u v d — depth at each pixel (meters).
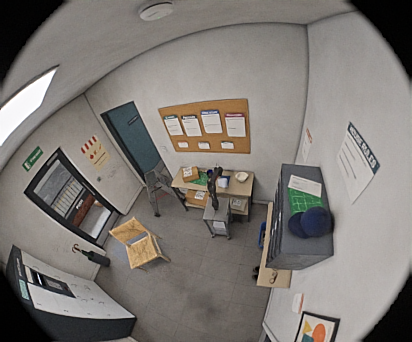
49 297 0.517
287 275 1.010
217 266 1.956
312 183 0.771
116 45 0.500
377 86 0.189
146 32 0.509
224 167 2.132
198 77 1.246
